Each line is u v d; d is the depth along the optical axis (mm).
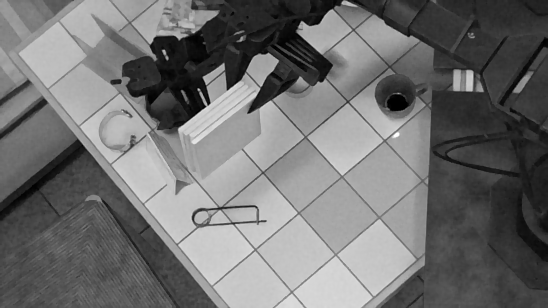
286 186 1750
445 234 1659
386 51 1793
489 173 1677
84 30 1873
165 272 2503
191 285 2487
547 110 1236
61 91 1846
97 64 1848
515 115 1243
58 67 1860
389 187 1728
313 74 1382
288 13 1375
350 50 1802
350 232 1716
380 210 1719
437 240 1658
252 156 1771
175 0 1834
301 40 1420
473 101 1712
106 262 2057
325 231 1721
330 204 1732
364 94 1777
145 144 1800
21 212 2589
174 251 1743
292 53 1374
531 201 1429
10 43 2166
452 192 1676
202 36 1682
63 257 2071
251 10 1326
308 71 1384
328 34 1815
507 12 1747
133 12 1871
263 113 1790
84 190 2584
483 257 1642
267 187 1753
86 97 1837
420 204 1714
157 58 1715
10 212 2592
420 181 1725
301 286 1701
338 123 1769
